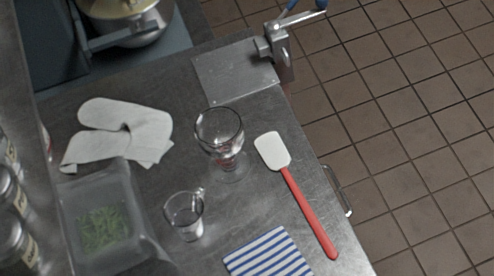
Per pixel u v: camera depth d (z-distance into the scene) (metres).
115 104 1.858
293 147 1.808
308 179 1.758
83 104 1.855
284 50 1.903
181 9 2.489
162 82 1.908
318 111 3.008
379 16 3.323
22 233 1.003
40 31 2.044
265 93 1.900
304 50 3.192
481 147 2.938
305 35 3.242
